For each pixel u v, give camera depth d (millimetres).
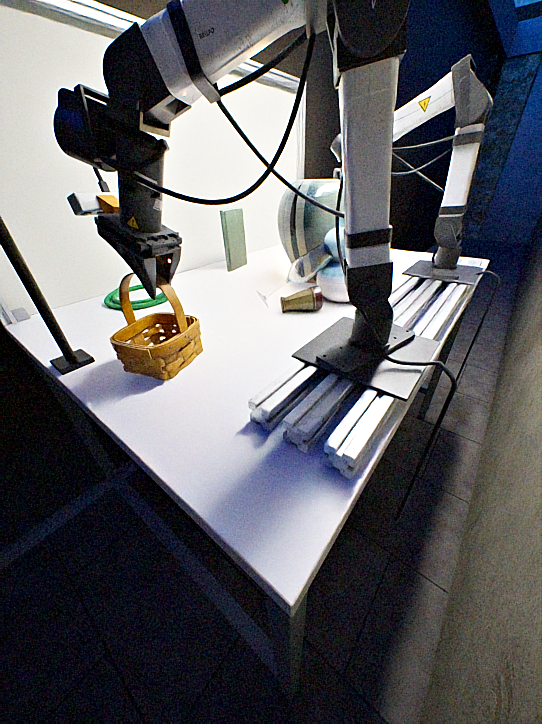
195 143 959
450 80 645
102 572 1016
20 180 663
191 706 752
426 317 593
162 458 357
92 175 767
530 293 2057
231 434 388
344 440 332
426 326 564
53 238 746
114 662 825
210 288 912
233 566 1022
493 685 480
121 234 393
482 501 1012
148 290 453
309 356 465
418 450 1429
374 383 401
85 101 313
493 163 5170
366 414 367
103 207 417
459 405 1697
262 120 1143
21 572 1023
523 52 4381
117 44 280
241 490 318
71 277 807
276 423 395
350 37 252
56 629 889
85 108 314
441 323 568
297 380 421
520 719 386
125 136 332
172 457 358
